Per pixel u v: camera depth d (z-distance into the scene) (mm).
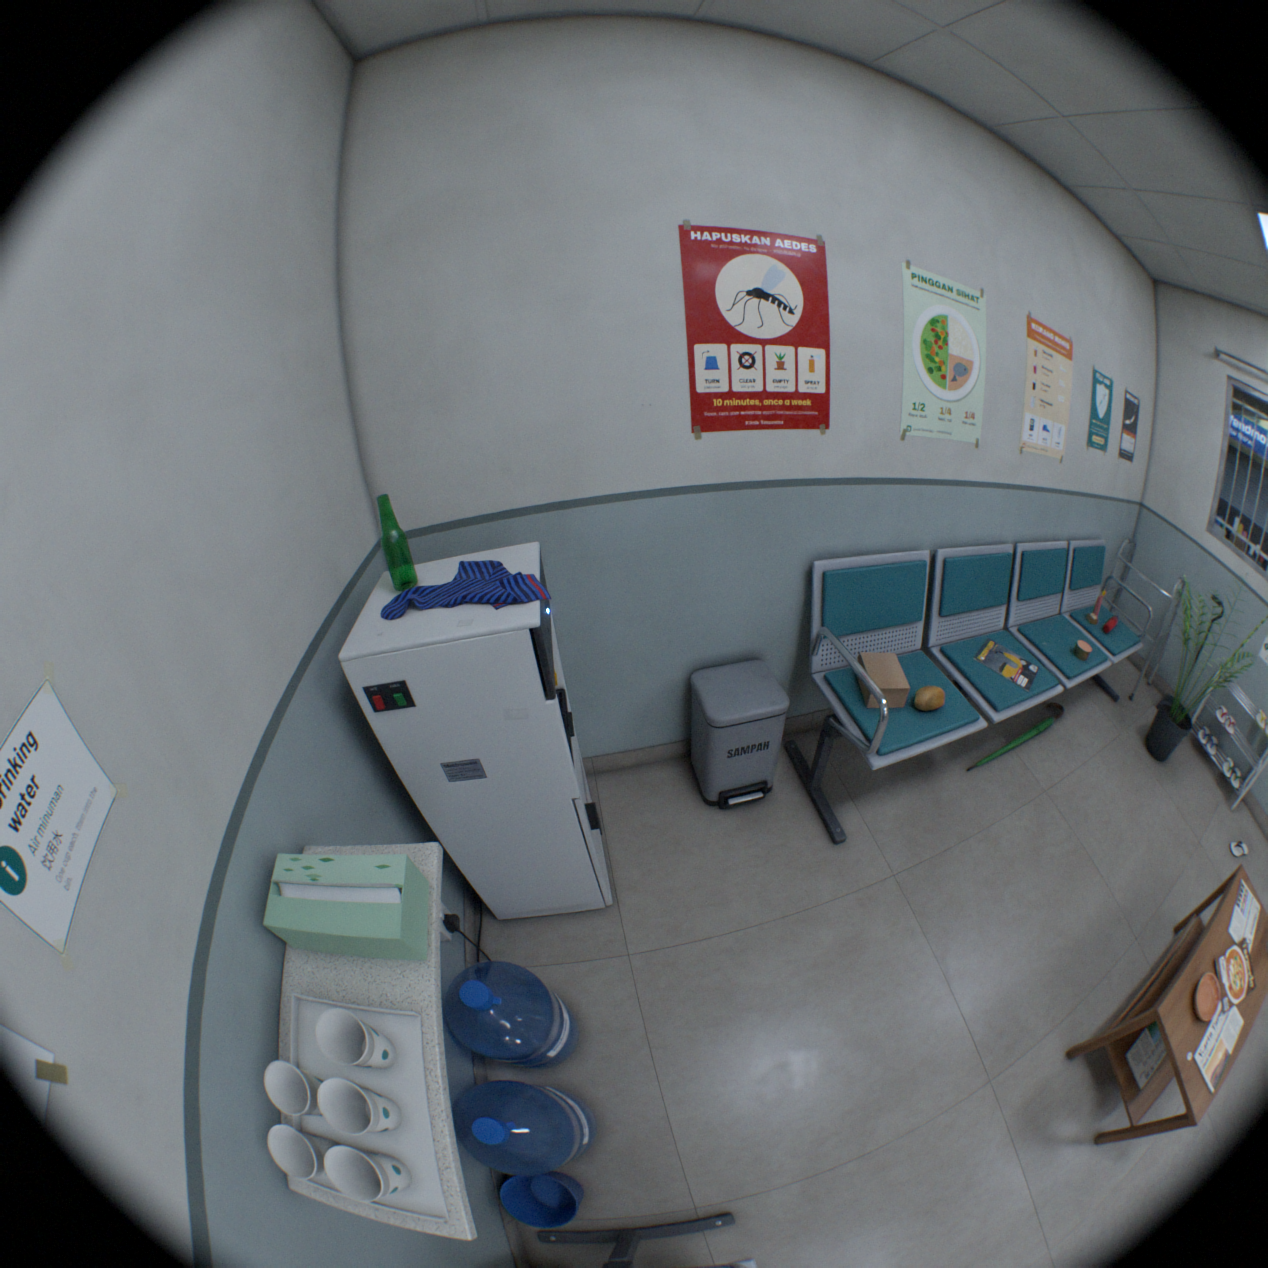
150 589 314
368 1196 121
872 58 367
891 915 1214
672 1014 1048
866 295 1006
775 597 1539
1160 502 1509
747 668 1594
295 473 697
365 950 427
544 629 824
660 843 1552
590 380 1064
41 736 113
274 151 242
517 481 1174
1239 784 823
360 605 1001
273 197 330
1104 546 1710
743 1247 343
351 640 740
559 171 704
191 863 304
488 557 966
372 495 1093
